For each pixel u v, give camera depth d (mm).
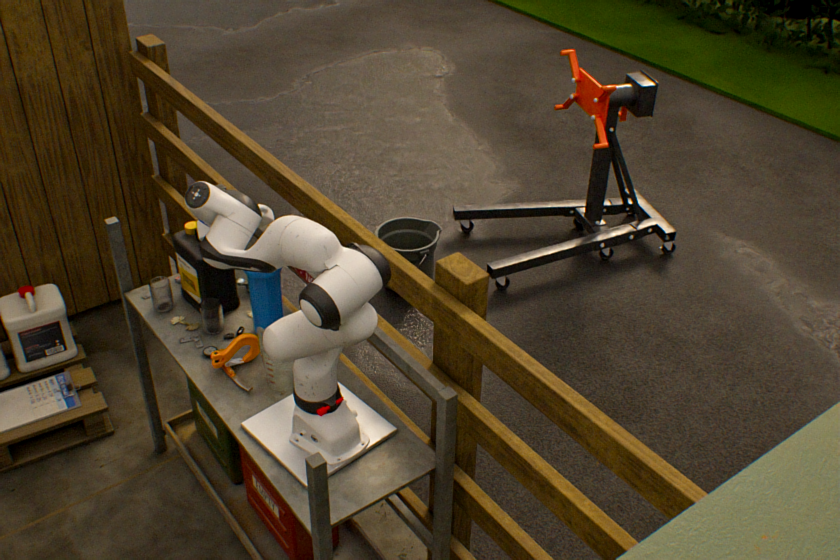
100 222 3828
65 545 2985
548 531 3045
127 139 3723
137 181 3843
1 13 3199
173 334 2724
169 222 3957
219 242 2077
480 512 2357
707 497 713
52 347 3484
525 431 3439
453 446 2221
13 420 3264
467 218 4555
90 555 2952
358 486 2228
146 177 3860
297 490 2216
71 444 3338
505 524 2289
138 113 3697
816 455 755
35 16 3273
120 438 3395
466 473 2513
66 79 3450
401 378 3688
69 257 3820
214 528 3047
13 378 3460
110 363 3755
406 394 3608
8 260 3661
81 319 4003
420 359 2378
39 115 3454
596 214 4426
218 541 3002
